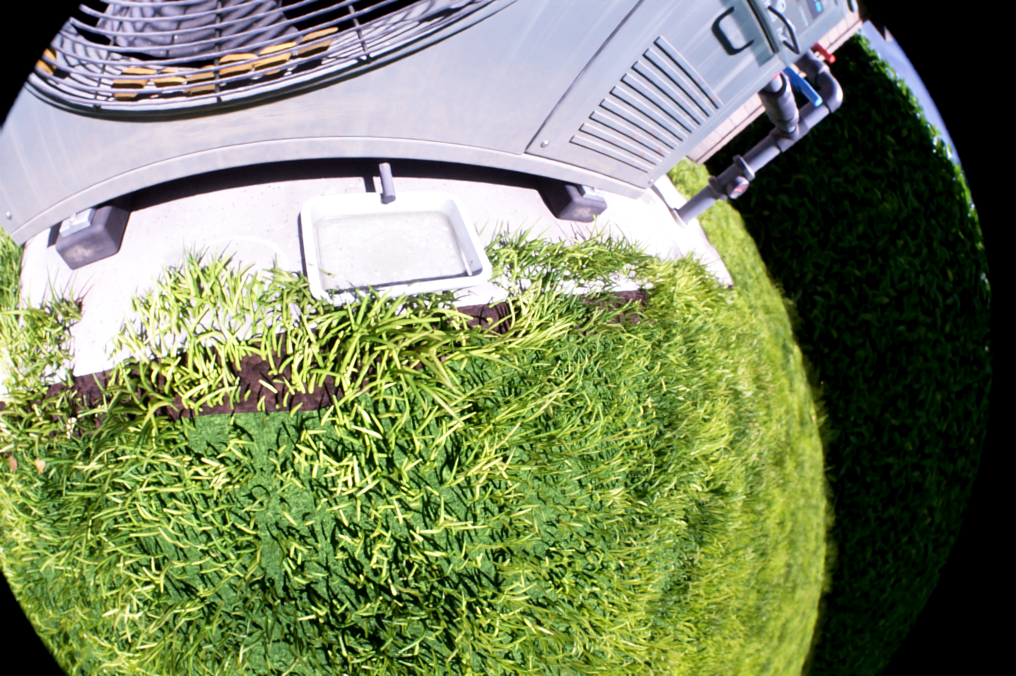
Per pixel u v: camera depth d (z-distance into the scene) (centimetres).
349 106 21.1
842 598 65.0
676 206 80.9
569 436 35.7
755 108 89.7
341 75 17.4
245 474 21.1
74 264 14.0
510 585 26.6
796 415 84.2
